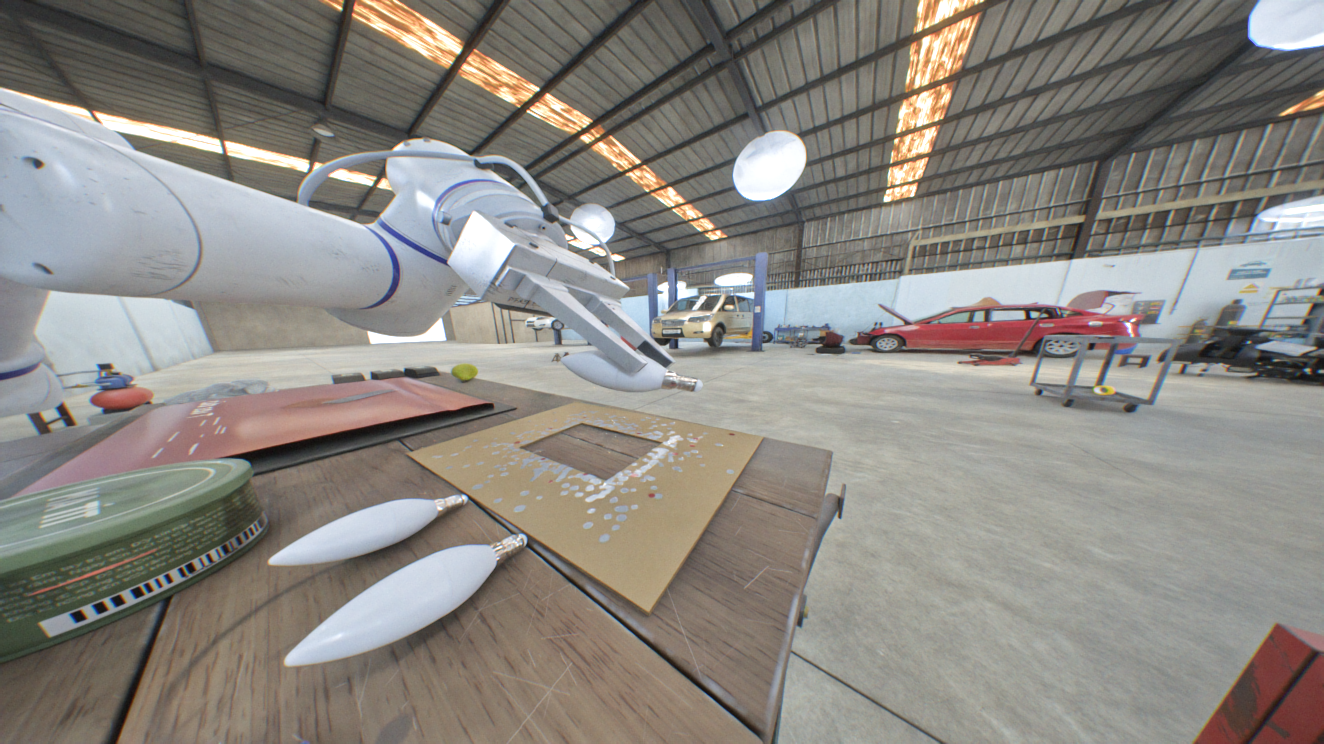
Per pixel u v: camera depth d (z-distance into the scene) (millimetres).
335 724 110
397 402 529
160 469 210
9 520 154
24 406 515
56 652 138
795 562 179
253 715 113
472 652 133
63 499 173
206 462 219
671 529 207
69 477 275
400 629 127
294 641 140
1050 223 7344
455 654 133
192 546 173
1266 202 5877
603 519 219
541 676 124
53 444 1242
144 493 178
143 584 158
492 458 329
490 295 184
